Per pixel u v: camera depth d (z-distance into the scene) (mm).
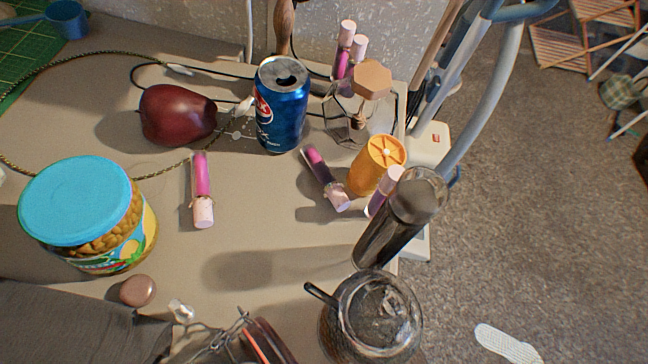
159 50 546
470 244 1441
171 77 520
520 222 1527
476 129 754
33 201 292
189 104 412
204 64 543
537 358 1223
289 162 468
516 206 1569
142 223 339
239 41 576
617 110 1998
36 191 297
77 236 281
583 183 1689
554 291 1379
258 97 392
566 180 1685
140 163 439
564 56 2173
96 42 538
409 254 1325
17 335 319
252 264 391
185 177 437
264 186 445
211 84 523
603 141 1859
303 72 392
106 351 322
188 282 373
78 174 309
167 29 574
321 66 574
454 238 1446
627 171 1767
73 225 286
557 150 1781
